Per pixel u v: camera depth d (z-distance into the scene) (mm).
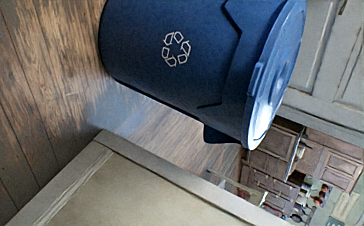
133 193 1703
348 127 2099
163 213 1624
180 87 1523
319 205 6421
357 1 1625
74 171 1782
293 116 2276
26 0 1272
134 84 1753
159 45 1505
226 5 1415
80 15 1534
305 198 6165
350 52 1784
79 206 1652
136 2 1574
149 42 1528
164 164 1806
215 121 1517
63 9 1438
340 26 1733
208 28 1411
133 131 2314
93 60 1713
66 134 1725
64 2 1430
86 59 1666
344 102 1976
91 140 1929
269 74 1366
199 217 1609
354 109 1958
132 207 1647
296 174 5924
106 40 1654
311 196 6123
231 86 1356
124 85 1855
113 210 1636
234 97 1365
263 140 5369
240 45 1329
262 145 5443
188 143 3349
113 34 1621
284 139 5123
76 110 1730
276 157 5458
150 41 1525
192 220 1598
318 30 1811
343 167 5211
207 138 1713
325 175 5495
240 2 1413
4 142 1406
